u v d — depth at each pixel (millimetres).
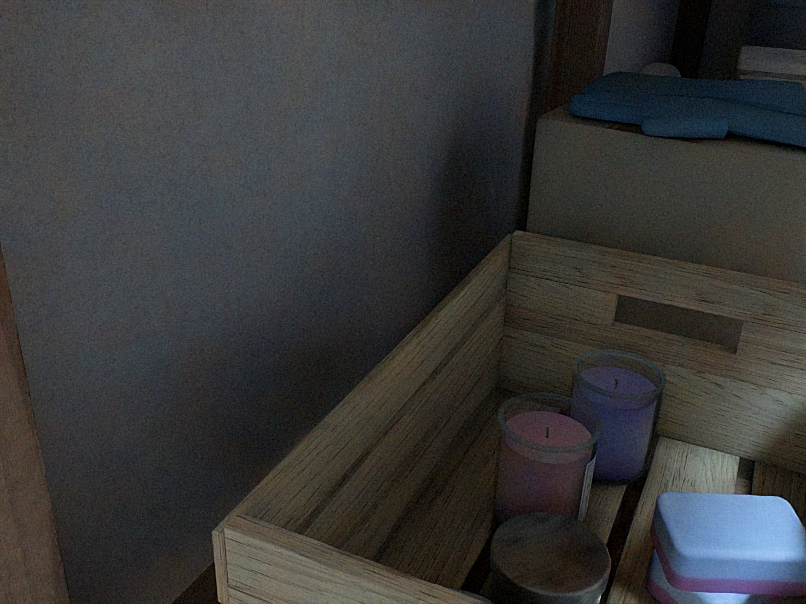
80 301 466
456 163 924
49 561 377
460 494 635
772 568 499
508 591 492
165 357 544
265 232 616
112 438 516
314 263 691
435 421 615
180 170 516
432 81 818
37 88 408
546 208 812
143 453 547
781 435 668
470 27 871
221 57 526
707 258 748
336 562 347
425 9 768
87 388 486
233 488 658
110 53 444
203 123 525
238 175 570
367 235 767
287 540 358
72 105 429
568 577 489
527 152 1150
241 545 363
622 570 568
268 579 365
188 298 552
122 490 536
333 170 684
